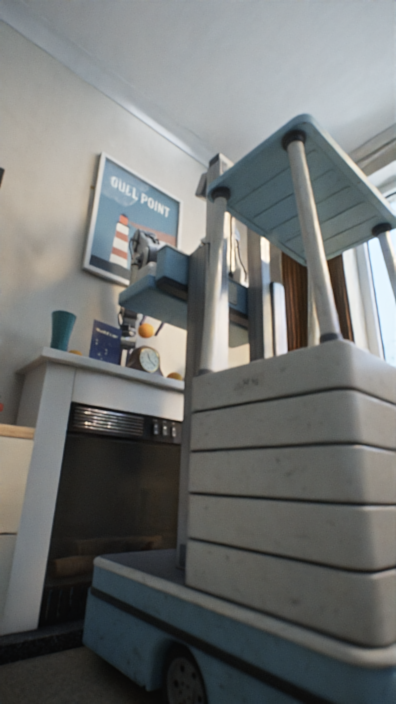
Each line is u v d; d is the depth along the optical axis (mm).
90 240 1550
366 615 453
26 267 1377
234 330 1311
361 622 452
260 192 971
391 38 1643
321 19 1587
